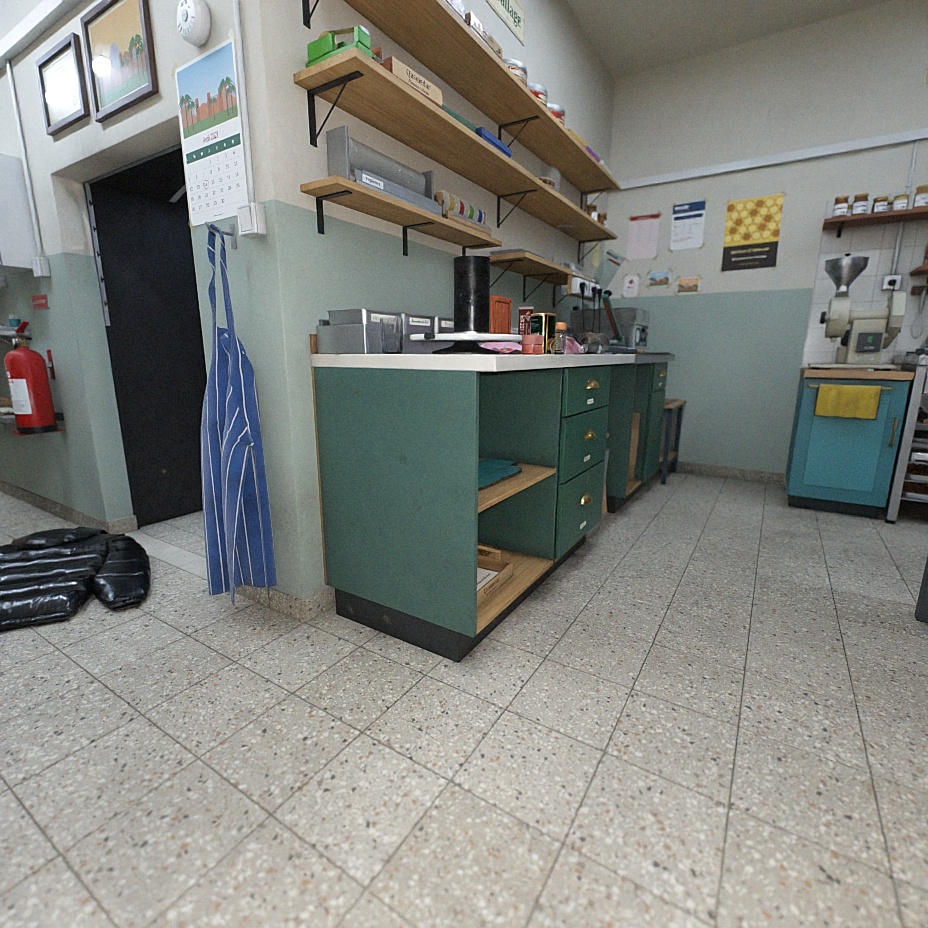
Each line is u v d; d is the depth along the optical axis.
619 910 0.795
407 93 1.417
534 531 1.872
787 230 3.135
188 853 0.883
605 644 1.521
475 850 0.890
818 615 1.697
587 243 3.435
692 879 0.843
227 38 1.344
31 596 1.659
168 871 0.852
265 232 1.392
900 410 2.514
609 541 2.355
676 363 3.625
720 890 0.826
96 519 2.400
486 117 2.192
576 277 2.699
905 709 1.249
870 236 2.925
